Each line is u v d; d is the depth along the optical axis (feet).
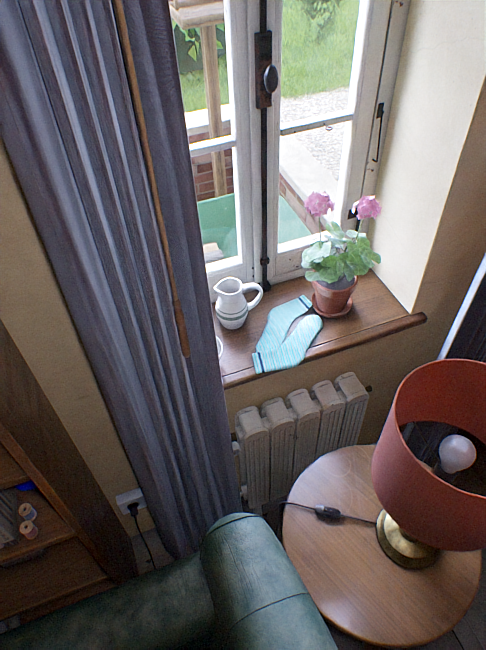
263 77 3.402
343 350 4.523
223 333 4.626
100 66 1.695
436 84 3.500
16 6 1.665
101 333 2.609
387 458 2.788
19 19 1.687
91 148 1.953
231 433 4.656
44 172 1.890
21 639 3.486
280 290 4.979
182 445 4.094
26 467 2.739
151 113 2.044
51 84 1.703
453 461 2.768
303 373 4.741
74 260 2.225
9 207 2.580
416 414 3.323
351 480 4.142
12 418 2.606
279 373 4.591
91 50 1.639
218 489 5.005
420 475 2.493
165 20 1.714
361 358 4.936
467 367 2.909
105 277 2.637
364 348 4.824
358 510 3.972
